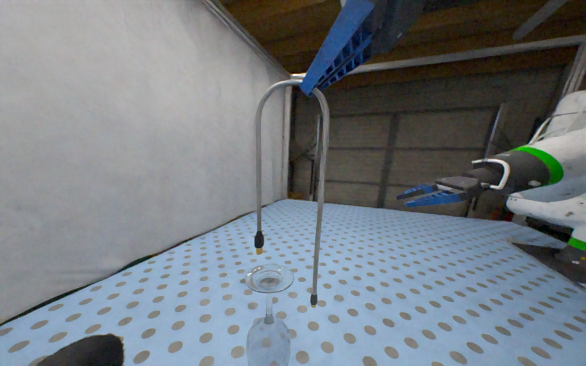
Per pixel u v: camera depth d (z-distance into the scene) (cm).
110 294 44.2
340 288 47.9
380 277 52.7
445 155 302.8
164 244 64.6
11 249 36.7
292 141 344.2
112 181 50.3
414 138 312.7
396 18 16.7
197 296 44.1
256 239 27.6
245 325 36.8
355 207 127.5
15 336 33.7
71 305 40.7
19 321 36.6
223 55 78.1
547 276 54.8
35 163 37.2
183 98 63.3
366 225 93.5
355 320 38.5
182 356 30.9
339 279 51.4
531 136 211.3
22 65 34.2
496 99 267.0
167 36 56.2
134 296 43.7
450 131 293.3
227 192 92.4
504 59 233.5
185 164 68.1
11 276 37.0
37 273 40.2
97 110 45.4
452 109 283.7
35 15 35.3
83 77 42.5
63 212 41.6
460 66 249.4
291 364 30.1
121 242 54.1
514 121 265.6
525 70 250.7
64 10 38.6
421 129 306.3
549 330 37.2
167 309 40.2
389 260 61.6
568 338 35.6
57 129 39.2
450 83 280.9
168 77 58.5
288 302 42.9
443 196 36.6
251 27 193.3
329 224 93.8
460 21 157.1
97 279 48.6
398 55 223.7
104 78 45.4
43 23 36.3
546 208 60.6
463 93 278.5
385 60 229.4
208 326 36.5
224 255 62.5
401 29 19.2
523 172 34.2
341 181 370.2
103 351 20.2
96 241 47.3
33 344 32.3
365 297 45.0
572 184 37.5
